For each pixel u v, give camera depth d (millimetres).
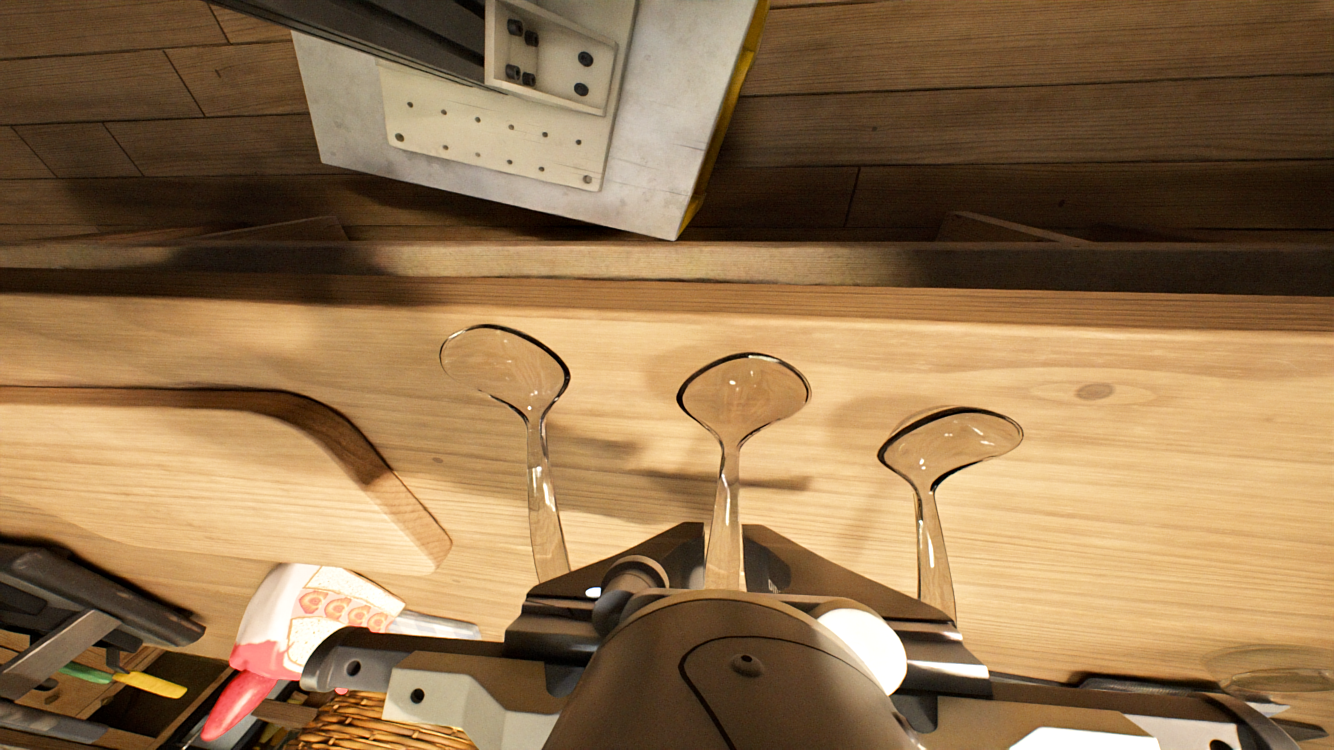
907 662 73
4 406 177
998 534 165
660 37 286
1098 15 558
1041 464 138
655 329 125
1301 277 346
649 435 156
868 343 117
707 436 152
